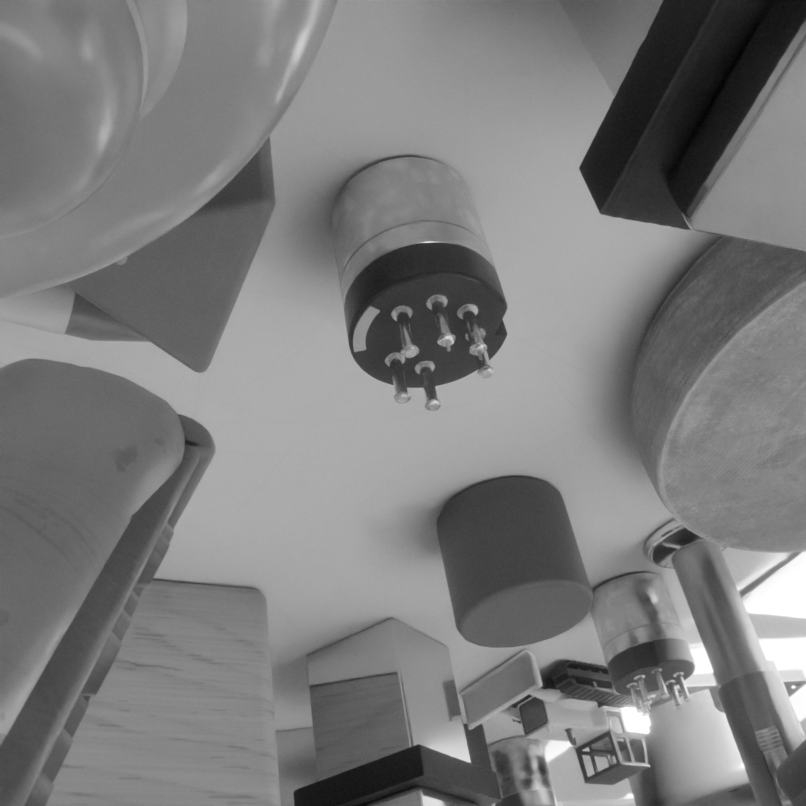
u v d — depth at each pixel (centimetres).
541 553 25.9
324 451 25.4
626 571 33.8
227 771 25.8
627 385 25.2
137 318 15.5
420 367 17.7
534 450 26.9
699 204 11.0
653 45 11.1
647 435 23.7
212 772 25.6
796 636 41.8
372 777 29.8
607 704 40.4
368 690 32.4
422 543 29.9
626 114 11.6
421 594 32.6
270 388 23.0
